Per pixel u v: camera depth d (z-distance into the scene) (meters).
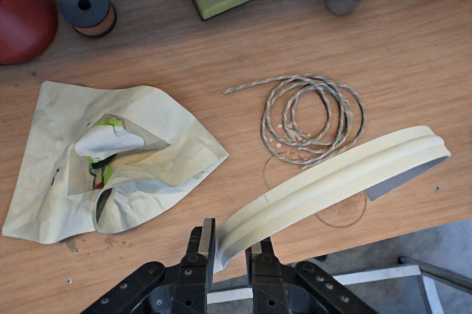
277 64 0.425
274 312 0.100
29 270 0.380
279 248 0.388
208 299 1.060
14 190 0.394
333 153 0.402
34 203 0.380
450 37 0.434
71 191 0.327
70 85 0.412
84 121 0.390
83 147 0.332
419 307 1.200
